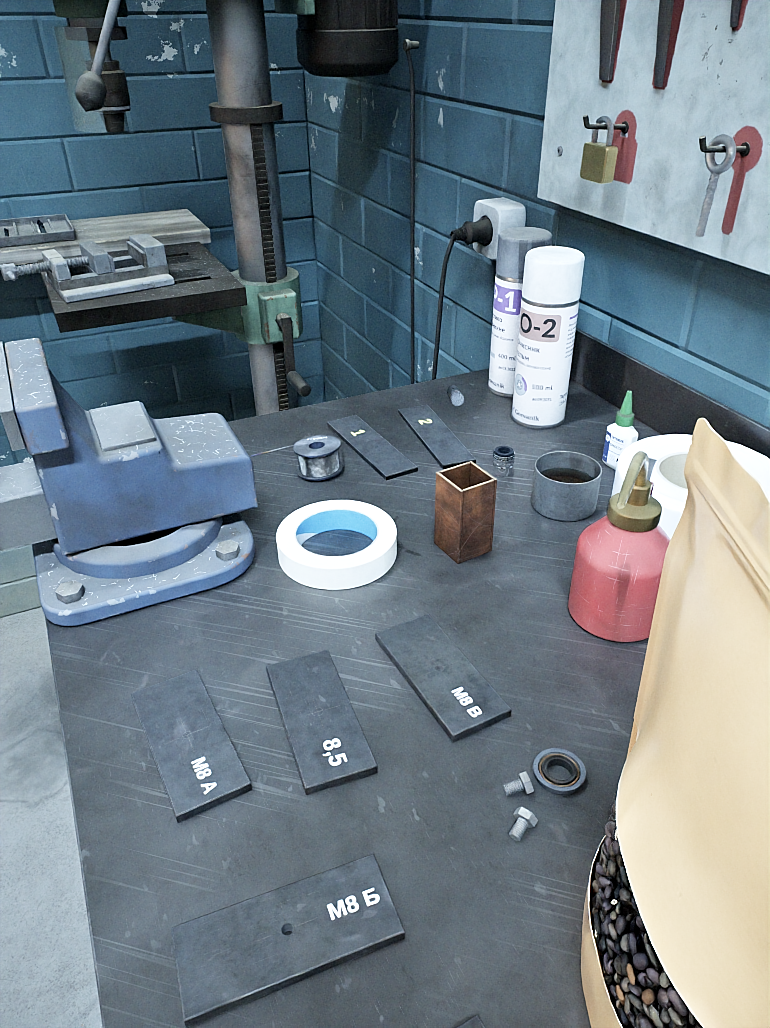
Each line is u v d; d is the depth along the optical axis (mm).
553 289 851
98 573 678
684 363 882
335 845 486
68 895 1407
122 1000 414
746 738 277
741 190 720
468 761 537
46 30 1469
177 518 697
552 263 838
